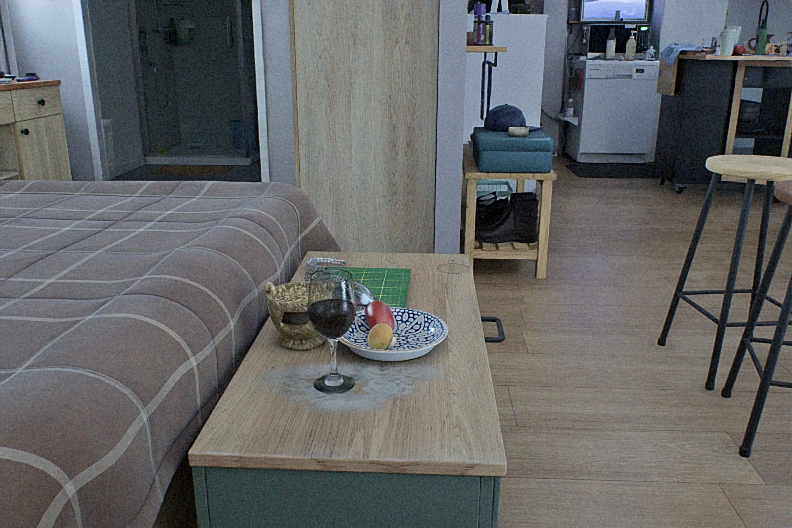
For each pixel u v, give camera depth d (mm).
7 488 626
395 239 3008
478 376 1095
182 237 1416
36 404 730
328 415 978
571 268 3091
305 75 2813
